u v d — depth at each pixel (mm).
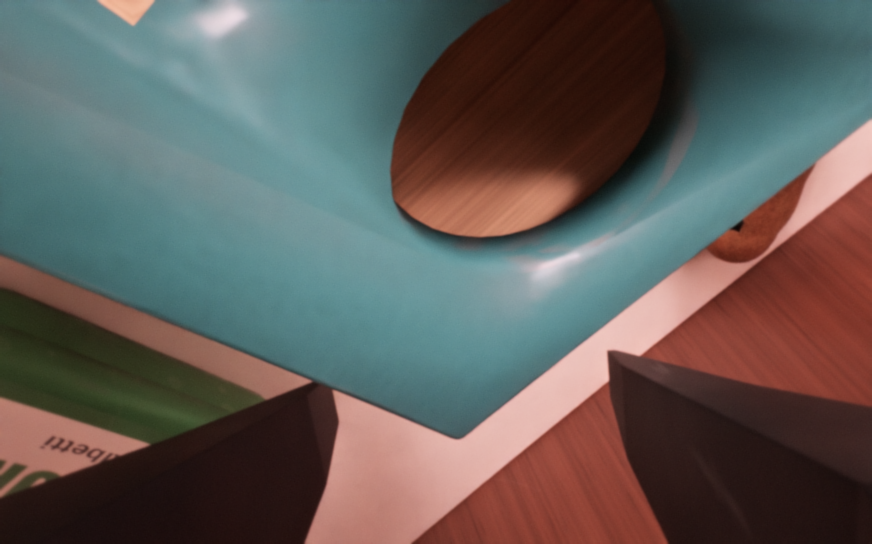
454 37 75
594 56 136
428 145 157
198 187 77
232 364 257
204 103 71
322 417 129
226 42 68
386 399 111
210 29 67
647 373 108
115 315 227
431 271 96
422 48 74
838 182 301
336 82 74
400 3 71
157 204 76
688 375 103
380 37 72
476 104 153
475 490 375
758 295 316
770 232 268
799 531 68
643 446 112
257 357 96
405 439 323
